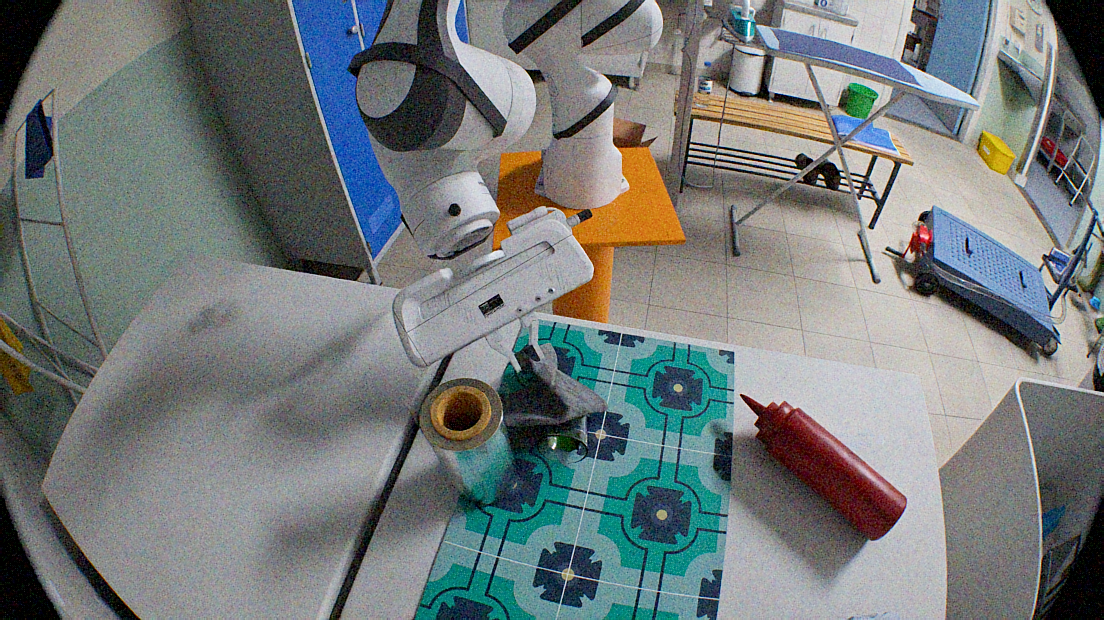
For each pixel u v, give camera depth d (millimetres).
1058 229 2158
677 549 383
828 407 474
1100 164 1193
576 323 573
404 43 293
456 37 315
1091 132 1894
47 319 771
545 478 437
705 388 499
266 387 516
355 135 1463
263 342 565
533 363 449
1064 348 1429
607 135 786
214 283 653
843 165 1596
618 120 2312
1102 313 1363
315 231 1665
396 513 415
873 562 349
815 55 1238
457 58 313
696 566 370
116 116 900
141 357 549
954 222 1820
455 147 387
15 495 261
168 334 580
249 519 400
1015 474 380
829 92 2841
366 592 361
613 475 437
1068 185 2729
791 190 2265
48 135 472
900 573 334
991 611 313
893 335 1585
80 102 736
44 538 281
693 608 345
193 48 1110
